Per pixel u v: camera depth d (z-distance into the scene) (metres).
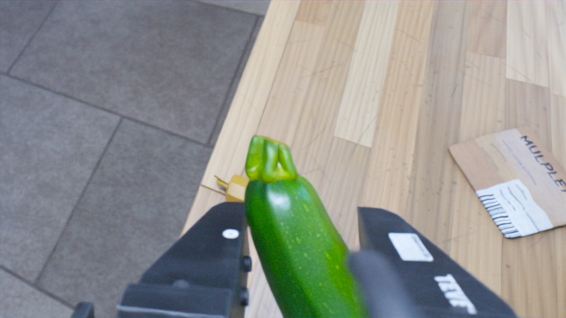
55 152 1.621
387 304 0.053
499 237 0.468
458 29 0.623
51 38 1.959
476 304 0.145
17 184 1.572
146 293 0.152
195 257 0.181
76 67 1.838
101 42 1.896
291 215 0.195
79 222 1.454
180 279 0.168
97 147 1.605
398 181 0.518
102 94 1.737
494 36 0.607
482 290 0.151
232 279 0.166
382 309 0.053
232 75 1.687
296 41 0.658
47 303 1.327
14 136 1.692
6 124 1.730
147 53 1.819
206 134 1.562
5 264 1.415
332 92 0.599
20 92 1.811
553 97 0.545
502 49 0.594
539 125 0.528
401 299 0.054
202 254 0.182
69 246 1.414
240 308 0.170
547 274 0.442
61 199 1.511
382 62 0.613
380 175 0.525
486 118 0.543
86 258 1.383
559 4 0.620
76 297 1.322
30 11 2.083
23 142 1.669
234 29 1.816
